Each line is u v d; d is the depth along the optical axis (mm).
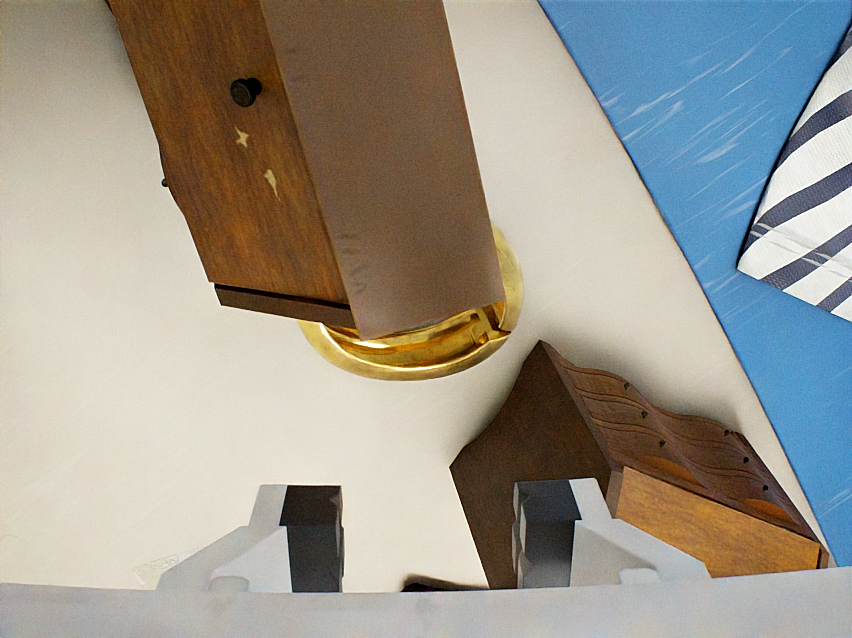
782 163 312
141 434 336
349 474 361
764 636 108
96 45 265
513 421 339
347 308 205
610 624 112
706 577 134
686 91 295
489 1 280
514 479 324
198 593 121
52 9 257
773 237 324
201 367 327
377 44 171
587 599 118
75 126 276
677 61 290
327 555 156
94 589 121
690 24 284
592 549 151
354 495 367
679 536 290
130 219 295
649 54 287
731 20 285
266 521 155
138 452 340
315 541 155
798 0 285
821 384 370
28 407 322
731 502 312
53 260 297
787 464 404
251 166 197
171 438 339
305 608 117
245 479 354
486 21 283
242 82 178
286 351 330
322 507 160
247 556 145
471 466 352
